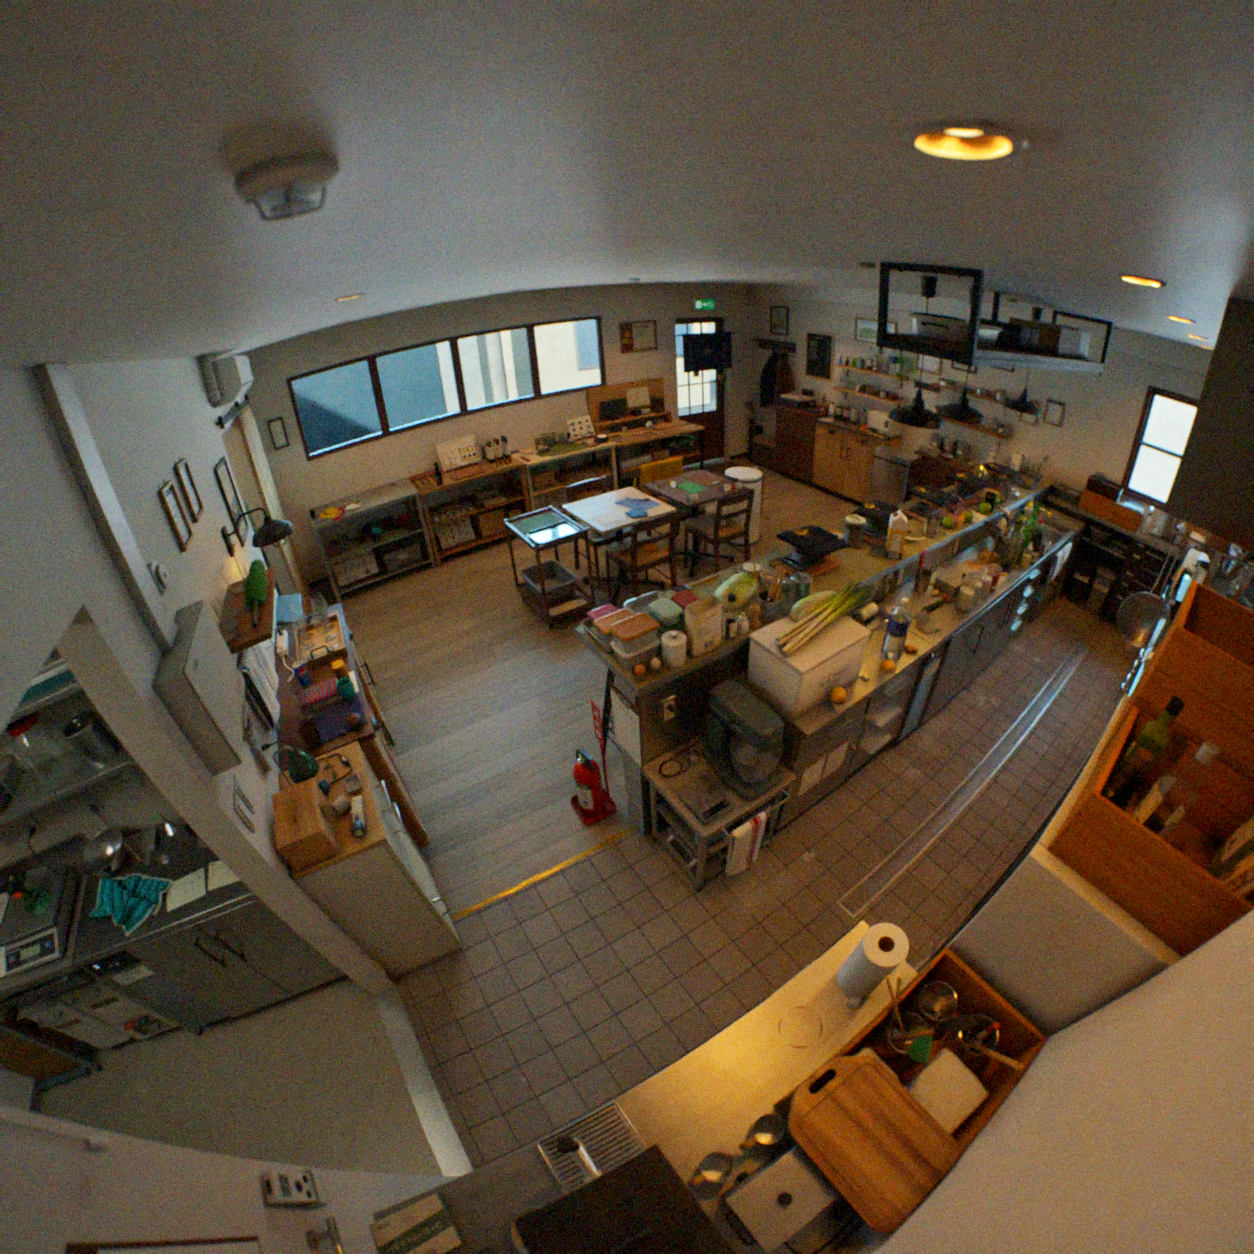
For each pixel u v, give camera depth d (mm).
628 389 5917
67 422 747
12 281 274
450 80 234
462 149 379
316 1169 635
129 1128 1196
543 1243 440
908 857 2304
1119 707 998
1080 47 141
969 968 911
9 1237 167
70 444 769
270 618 1692
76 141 151
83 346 691
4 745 1175
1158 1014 441
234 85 168
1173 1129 262
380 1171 1278
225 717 1222
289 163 290
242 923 1462
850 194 608
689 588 2531
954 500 3042
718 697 2064
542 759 3055
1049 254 763
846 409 5659
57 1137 264
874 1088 737
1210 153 191
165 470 1450
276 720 1905
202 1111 1333
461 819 2719
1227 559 2437
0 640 492
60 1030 1216
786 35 195
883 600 2732
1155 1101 316
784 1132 819
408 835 2240
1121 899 620
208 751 1152
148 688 974
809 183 570
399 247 869
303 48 157
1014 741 2797
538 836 2620
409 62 200
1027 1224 318
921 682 2564
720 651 2151
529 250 1315
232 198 332
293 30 141
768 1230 583
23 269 264
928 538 2895
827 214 795
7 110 105
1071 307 1970
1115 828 619
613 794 2822
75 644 783
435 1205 688
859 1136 668
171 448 1555
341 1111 1450
